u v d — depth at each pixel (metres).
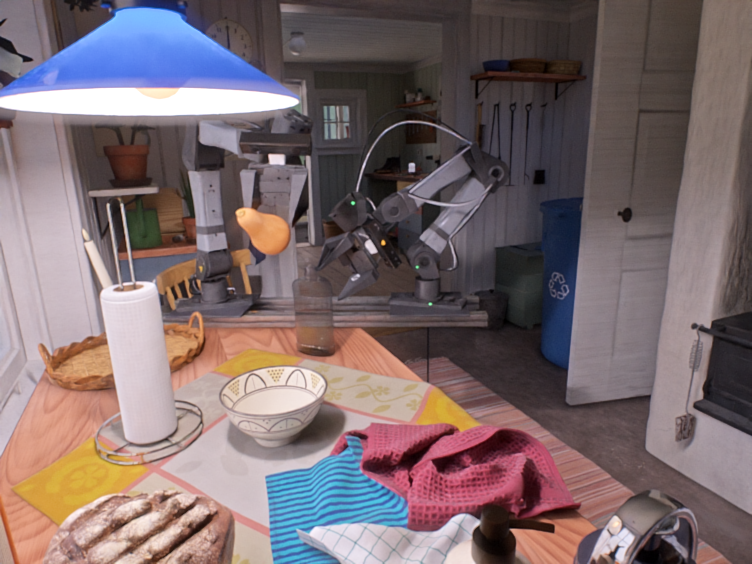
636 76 1.919
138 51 0.396
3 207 1.015
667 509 0.378
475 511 0.554
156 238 1.848
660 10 1.874
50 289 1.119
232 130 1.025
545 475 0.654
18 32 0.988
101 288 1.433
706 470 1.709
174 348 1.091
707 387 1.659
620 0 1.831
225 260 1.242
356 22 3.846
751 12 1.403
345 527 0.548
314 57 5.281
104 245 1.625
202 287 1.261
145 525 0.439
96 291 1.225
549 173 3.422
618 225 2.072
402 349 2.978
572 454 1.919
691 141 1.618
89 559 0.424
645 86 1.936
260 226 0.789
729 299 1.646
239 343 1.126
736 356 1.563
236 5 2.443
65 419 0.820
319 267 1.073
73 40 1.512
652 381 2.317
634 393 2.316
